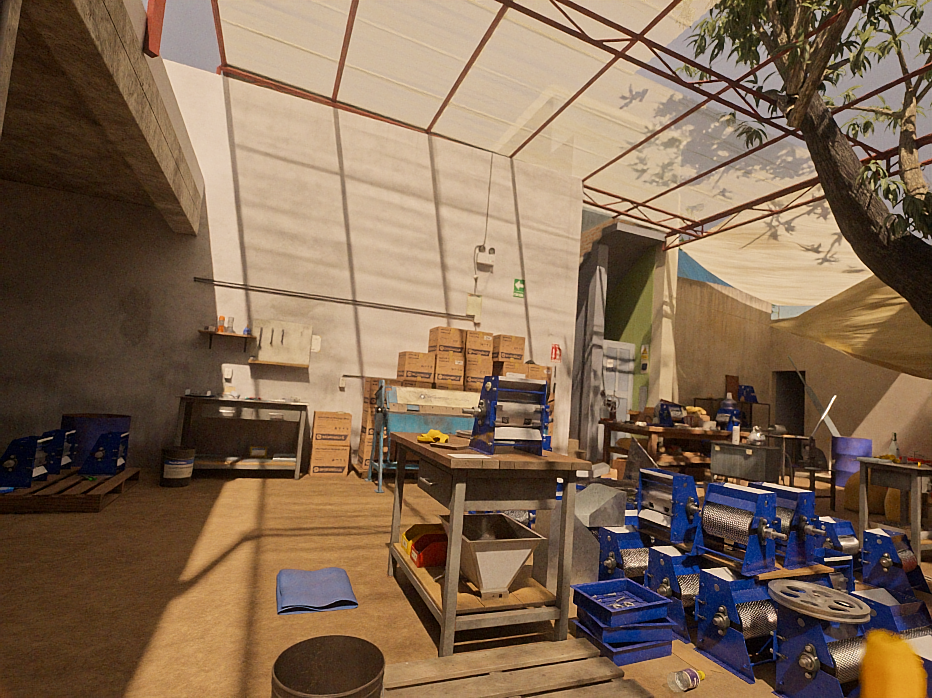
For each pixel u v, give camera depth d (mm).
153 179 4152
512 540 2129
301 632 2156
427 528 2889
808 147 5191
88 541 3071
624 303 10776
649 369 9863
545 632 2332
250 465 5279
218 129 5913
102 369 5368
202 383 5728
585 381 9714
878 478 4271
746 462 5293
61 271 5269
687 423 7957
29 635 1976
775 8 5121
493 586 2191
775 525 2404
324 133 6388
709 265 10127
